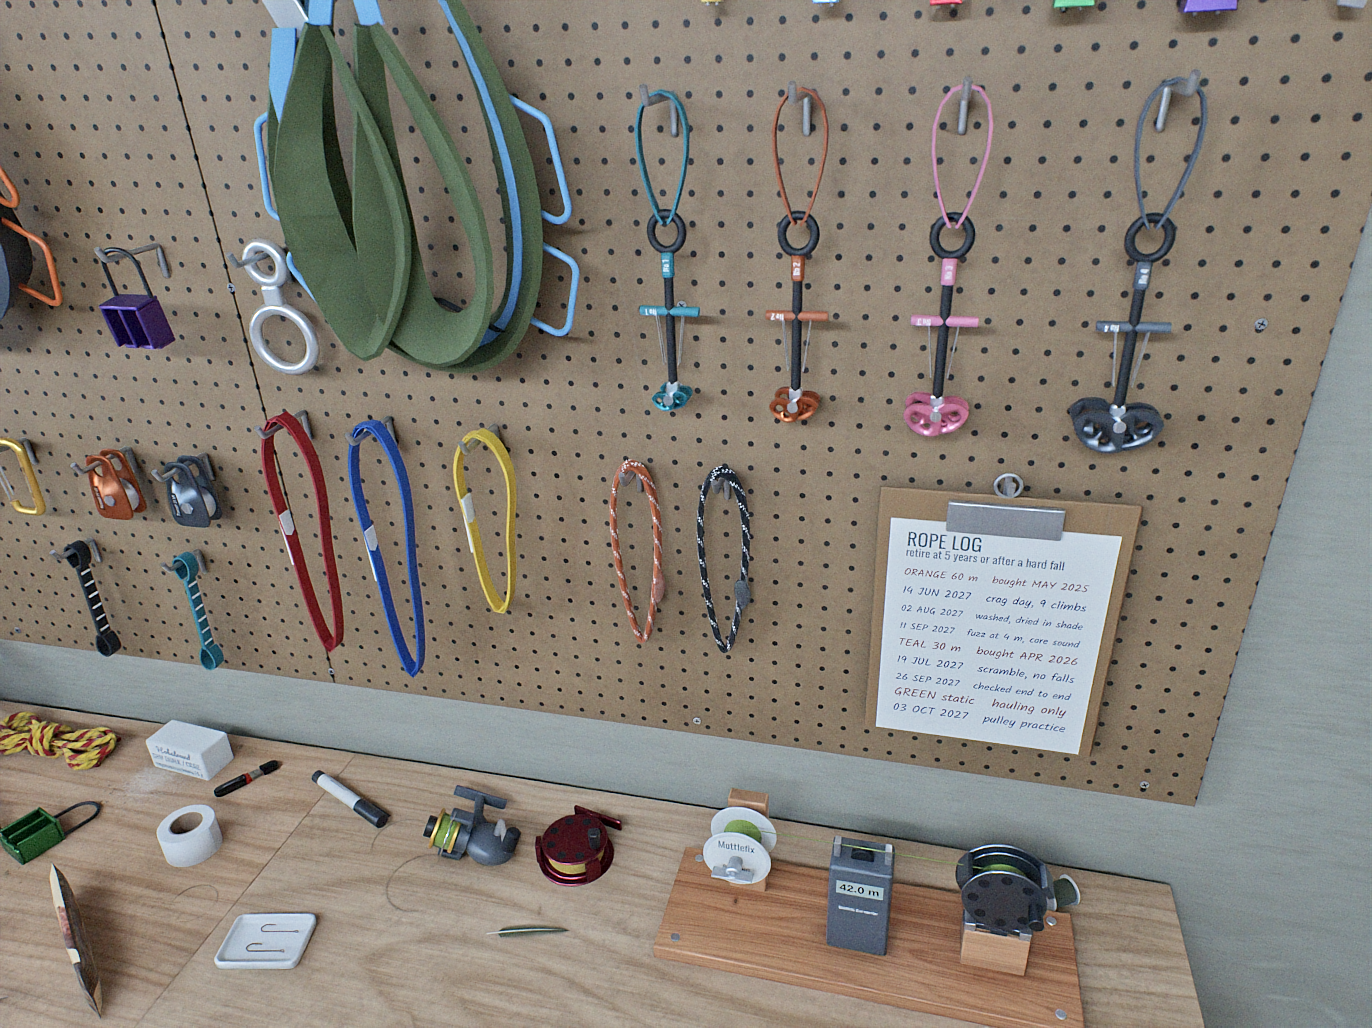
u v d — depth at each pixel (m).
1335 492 0.834
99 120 0.929
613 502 0.952
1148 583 0.888
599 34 0.783
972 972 0.944
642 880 1.076
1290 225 0.729
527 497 1.012
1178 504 0.847
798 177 0.797
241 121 0.894
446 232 0.895
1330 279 0.739
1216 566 0.865
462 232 0.891
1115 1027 0.911
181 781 1.244
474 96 0.831
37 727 1.290
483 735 1.228
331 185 0.854
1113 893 1.043
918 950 0.966
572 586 1.052
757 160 0.798
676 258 0.853
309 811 1.189
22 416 1.131
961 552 0.903
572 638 1.086
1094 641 0.912
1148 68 0.704
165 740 1.247
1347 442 0.813
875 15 0.730
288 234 0.814
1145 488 0.847
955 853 1.096
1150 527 0.862
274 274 0.921
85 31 0.891
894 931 0.987
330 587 1.069
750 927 0.996
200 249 0.968
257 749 1.292
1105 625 0.903
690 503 0.967
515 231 0.831
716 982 0.962
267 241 0.909
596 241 0.864
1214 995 1.130
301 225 0.814
